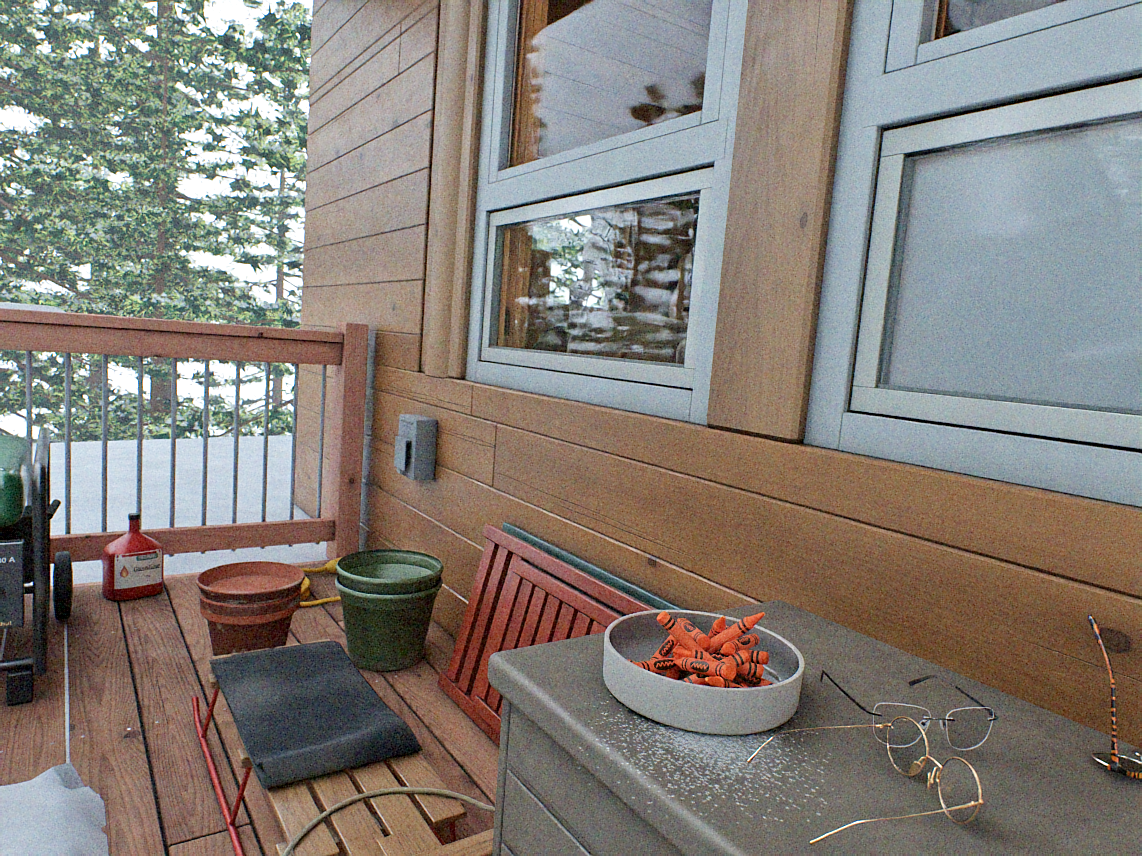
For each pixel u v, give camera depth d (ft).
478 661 6.299
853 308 3.988
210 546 8.943
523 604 5.803
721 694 2.418
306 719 4.837
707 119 4.896
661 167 5.256
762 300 4.386
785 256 4.247
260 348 8.946
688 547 4.858
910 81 3.717
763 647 2.974
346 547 9.770
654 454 5.135
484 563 6.548
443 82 7.799
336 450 9.692
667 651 2.923
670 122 5.193
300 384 12.712
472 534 7.410
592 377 5.953
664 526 5.051
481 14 7.364
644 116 15.093
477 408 7.313
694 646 2.757
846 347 4.024
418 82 8.518
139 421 8.473
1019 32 3.304
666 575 5.038
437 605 8.098
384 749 4.473
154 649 6.937
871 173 3.905
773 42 4.317
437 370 8.031
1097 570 2.942
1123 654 2.871
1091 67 3.064
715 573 4.658
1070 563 3.021
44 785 4.553
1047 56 3.201
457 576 7.687
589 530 5.784
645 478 5.215
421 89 8.448
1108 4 3.023
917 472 3.562
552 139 14.020
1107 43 3.017
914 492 3.572
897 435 3.779
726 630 2.778
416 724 5.977
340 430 9.553
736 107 4.677
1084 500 3.012
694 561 4.812
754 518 4.396
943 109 3.578
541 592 5.659
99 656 6.715
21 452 6.480
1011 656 3.209
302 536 9.532
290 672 5.465
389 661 6.824
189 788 4.947
